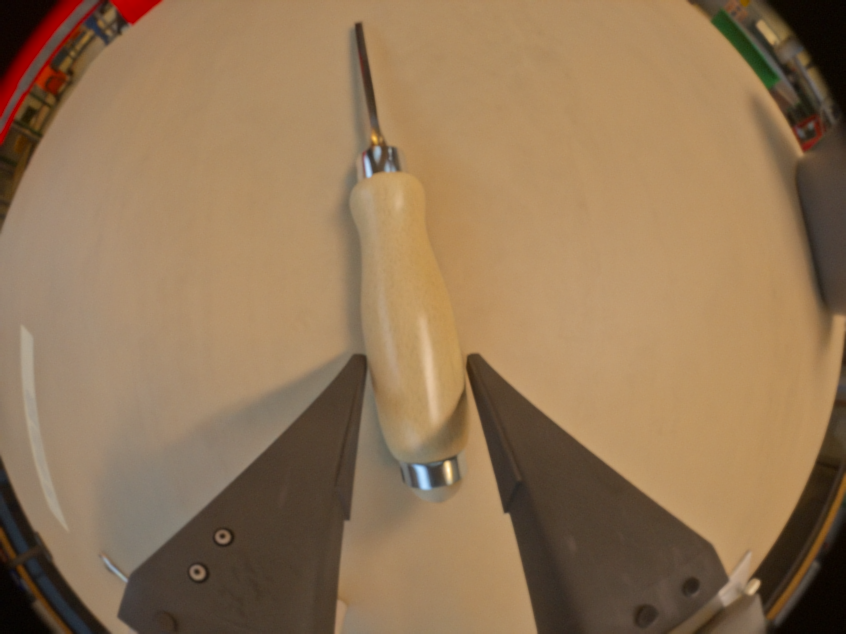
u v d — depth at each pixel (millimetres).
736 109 134
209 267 125
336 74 129
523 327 124
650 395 123
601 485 52
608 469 56
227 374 123
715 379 124
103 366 122
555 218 126
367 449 122
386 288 96
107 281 124
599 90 130
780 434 122
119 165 127
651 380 124
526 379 123
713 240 127
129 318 123
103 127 129
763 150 133
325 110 128
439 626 118
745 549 116
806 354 125
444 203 126
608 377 124
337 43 130
